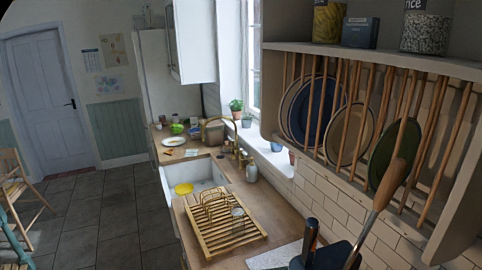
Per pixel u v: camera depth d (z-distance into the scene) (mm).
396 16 639
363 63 785
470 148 330
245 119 2024
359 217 934
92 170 3593
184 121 2630
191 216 1266
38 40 2709
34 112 3030
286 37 853
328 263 511
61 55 2909
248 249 1115
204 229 1194
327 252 538
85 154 3567
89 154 3594
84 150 3550
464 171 344
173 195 1934
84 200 2922
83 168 3647
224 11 1910
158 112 2656
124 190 3128
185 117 2808
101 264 2083
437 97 414
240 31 2033
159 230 2491
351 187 651
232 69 2146
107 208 2794
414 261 735
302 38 880
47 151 3316
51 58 2879
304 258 494
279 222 1274
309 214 1256
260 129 977
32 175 3199
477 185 368
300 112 808
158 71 2480
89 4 2693
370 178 574
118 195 3029
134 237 2396
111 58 3066
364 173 870
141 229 2499
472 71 304
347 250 541
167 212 2747
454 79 543
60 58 2918
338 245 555
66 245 2257
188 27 1905
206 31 1976
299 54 903
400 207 533
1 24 2270
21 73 2776
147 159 3848
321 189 1122
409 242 744
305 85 758
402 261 780
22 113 2961
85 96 3119
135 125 3564
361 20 534
